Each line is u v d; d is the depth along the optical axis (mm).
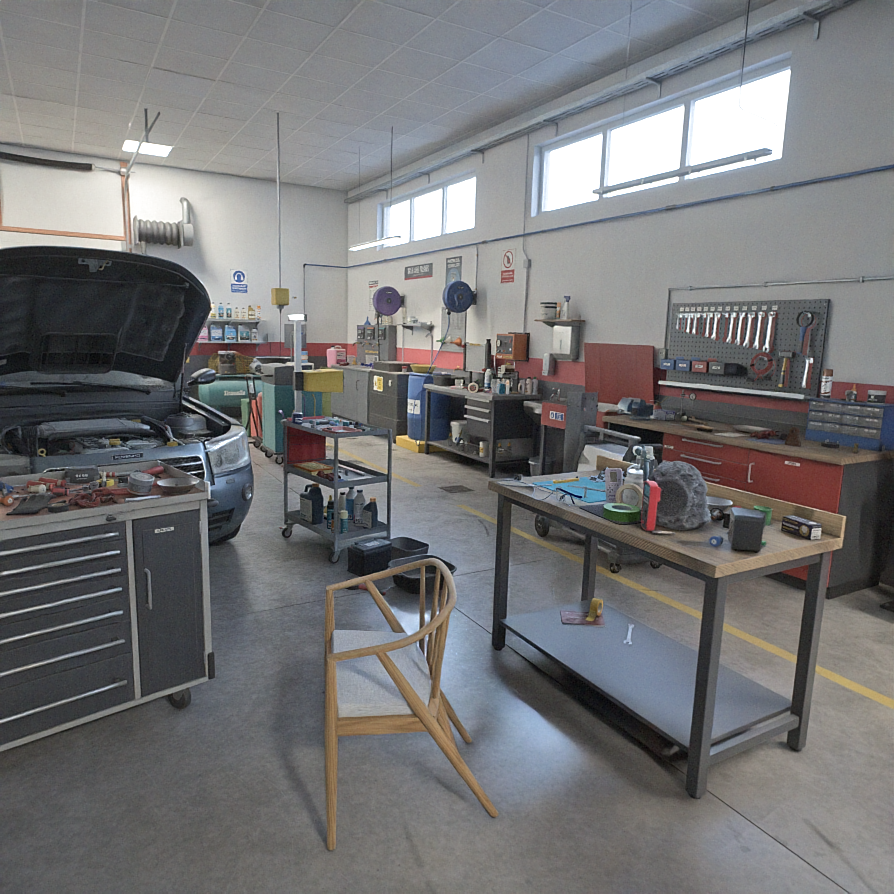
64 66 6445
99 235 10086
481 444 7542
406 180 9781
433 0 4952
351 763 2423
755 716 2497
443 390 7964
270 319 11580
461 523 5507
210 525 4011
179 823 2108
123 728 2593
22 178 9521
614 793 2305
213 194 10807
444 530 5299
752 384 5108
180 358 4825
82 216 9957
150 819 2121
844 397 4545
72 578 2260
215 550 4673
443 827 2124
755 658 3314
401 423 9185
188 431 4478
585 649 2991
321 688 2922
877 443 4166
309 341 11988
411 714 2021
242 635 3401
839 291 4532
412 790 2290
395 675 1943
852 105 4388
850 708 2885
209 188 10763
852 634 3619
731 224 5222
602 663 2868
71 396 4554
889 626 3736
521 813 2196
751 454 4436
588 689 2978
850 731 2714
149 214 10394
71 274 3830
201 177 10678
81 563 2309
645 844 2077
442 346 9252
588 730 2668
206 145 9130
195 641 2637
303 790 2275
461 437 8443
